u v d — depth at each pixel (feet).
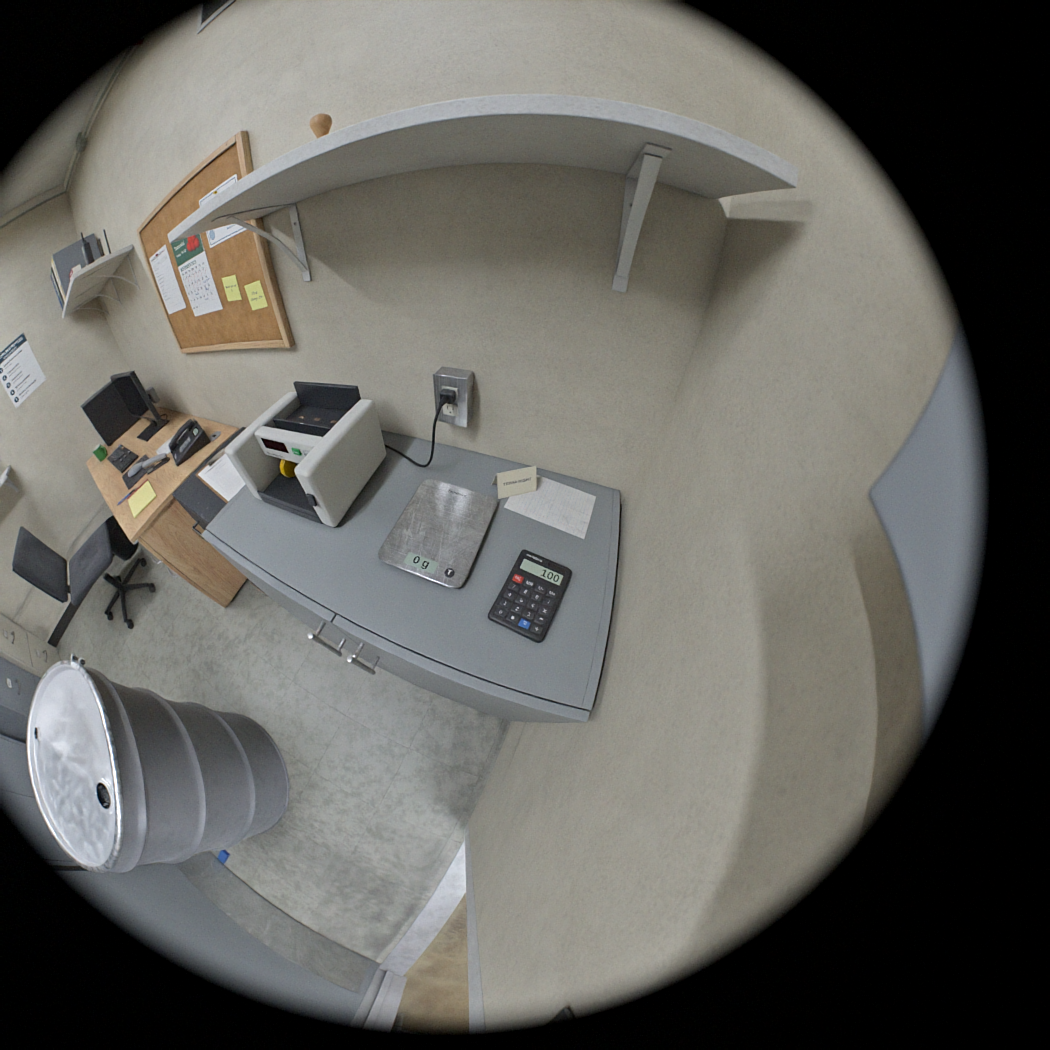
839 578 0.250
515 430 2.152
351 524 2.018
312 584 1.718
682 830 0.290
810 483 0.390
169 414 4.710
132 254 2.009
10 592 1.978
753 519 0.611
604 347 1.461
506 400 2.003
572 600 1.576
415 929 1.131
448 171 1.041
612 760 0.820
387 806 2.546
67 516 3.727
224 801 1.518
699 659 0.657
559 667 1.333
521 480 2.075
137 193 1.259
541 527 1.927
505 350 1.741
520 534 1.902
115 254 1.713
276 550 1.889
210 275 1.962
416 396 2.293
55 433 3.148
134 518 2.819
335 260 1.649
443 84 0.628
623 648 1.269
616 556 1.735
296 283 1.875
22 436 2.302
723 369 0.887
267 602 4.584
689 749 0.480
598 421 1.809
